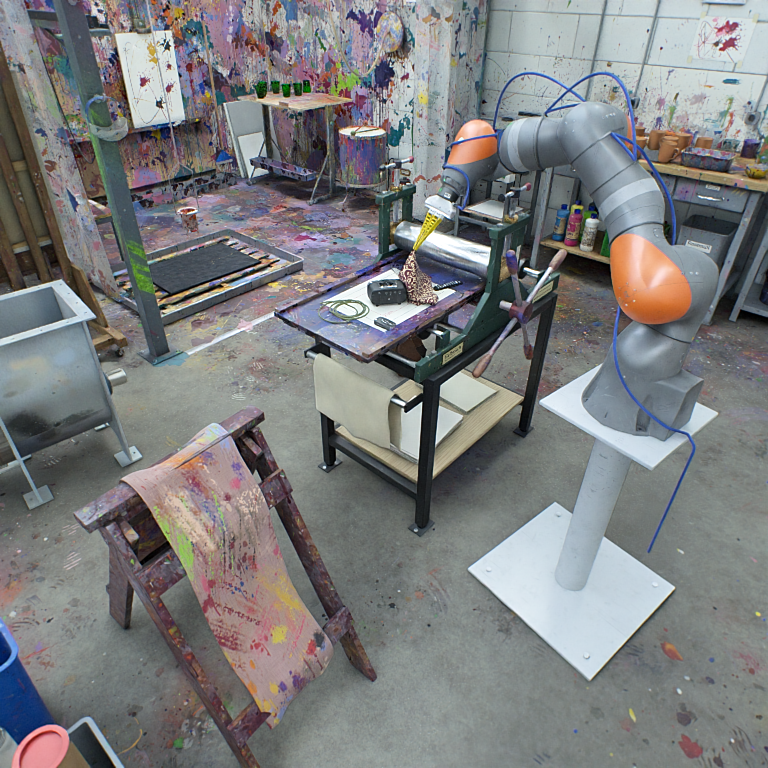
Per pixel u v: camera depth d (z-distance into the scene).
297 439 2.556
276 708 1.420
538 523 2.152
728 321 3.458
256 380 2.927
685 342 1.329
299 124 5.770
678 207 3.747
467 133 1.639
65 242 3.324
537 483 2.342
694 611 1.872
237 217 4.896
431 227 1.727
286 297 3.684
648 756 1.523
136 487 1.222
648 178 1.295
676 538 2.116
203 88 5.278
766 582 1.964
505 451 2.499
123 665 1.716
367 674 1.676
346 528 2.146
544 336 2.289
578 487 2.325
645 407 1.399
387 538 2.109
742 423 2.665
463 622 1.836
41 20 2.586
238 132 5.666
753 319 3.480
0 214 2.725
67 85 4.453
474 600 1.901
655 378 1.355
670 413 1.367
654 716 1.605
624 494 2.295
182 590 1.926
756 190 2.927
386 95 4.912
